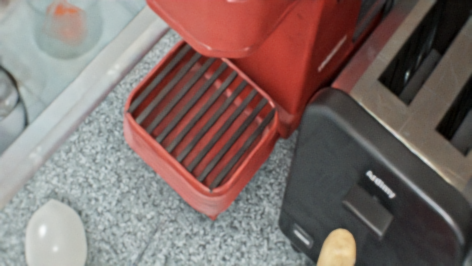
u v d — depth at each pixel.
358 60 0.869
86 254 0.901
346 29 1.007
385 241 0.847
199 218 0.971
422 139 0.815
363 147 0.804
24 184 0.963
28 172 0.967
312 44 0.935
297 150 0.868
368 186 0.824
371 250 0.867
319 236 0.912
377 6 1.093
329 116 0.815
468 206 0.789
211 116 1.013
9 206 0.949
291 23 0.934
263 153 0.978
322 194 0.875
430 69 0.959
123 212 0.963
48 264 0.923
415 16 0.882
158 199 0.976
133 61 1.051
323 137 0.832
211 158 0.988
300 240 0.938
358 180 0.829
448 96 0.841
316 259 0.936
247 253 0.959
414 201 0.793
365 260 0.882
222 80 1.030
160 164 0.961
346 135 0.810
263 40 0.824
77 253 0.882
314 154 0.853
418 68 0.981
